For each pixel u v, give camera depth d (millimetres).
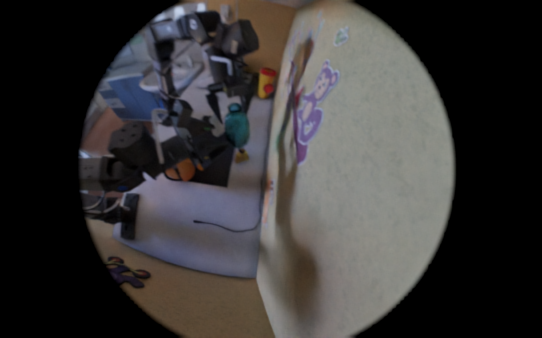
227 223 413
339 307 52
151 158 176
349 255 65
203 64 994
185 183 438
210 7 408
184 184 435
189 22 140
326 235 95
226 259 359
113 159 157
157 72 293
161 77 312
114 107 1026
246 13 470
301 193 166
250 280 334
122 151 125
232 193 463
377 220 53
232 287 269
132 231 298
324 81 133
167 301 135
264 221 382
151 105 1124
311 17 187
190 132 285
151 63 806
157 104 1124
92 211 144
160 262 286
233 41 169
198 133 309
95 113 1115
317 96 151
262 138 603
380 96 57
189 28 153
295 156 214
